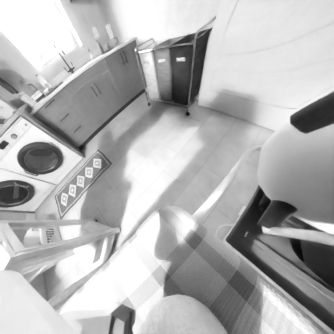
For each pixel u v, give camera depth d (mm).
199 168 938
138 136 1422
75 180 1468
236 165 105
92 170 1432
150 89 1395
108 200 1124
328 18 459
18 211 1279
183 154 1061
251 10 517
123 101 1735
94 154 1578
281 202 59
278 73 580
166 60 903
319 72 518
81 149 1796
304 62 517
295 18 480
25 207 1337
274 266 62
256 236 73
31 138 986
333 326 52
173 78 1023
